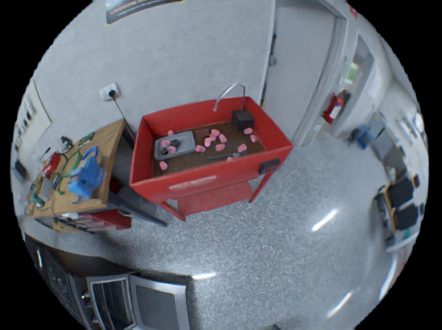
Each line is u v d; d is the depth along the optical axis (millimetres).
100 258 750
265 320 558
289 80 1357
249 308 677
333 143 1865
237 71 677
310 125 1375
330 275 725
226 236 1110
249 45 527
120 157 944
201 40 458
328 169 1529
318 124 1399
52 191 336
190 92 727
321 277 746
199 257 993
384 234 690
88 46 174
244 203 1293
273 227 1144
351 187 1340
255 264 949
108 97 494
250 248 1040
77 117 467
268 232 1119
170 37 393
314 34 573
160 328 373
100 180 407
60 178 392
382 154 1544
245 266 943
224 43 499
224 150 789
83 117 501
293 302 643
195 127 912
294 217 1186
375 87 758
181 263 949
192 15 308
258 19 364
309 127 1405
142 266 880
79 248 770
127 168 1086
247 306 693
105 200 393
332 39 445
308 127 1421
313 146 1778
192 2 231
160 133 859
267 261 957
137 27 263
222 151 784
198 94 756
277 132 641
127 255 916
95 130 633
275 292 756
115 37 245
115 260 850
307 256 930
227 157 746
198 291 796
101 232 997
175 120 815
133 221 1137
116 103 540
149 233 1087
